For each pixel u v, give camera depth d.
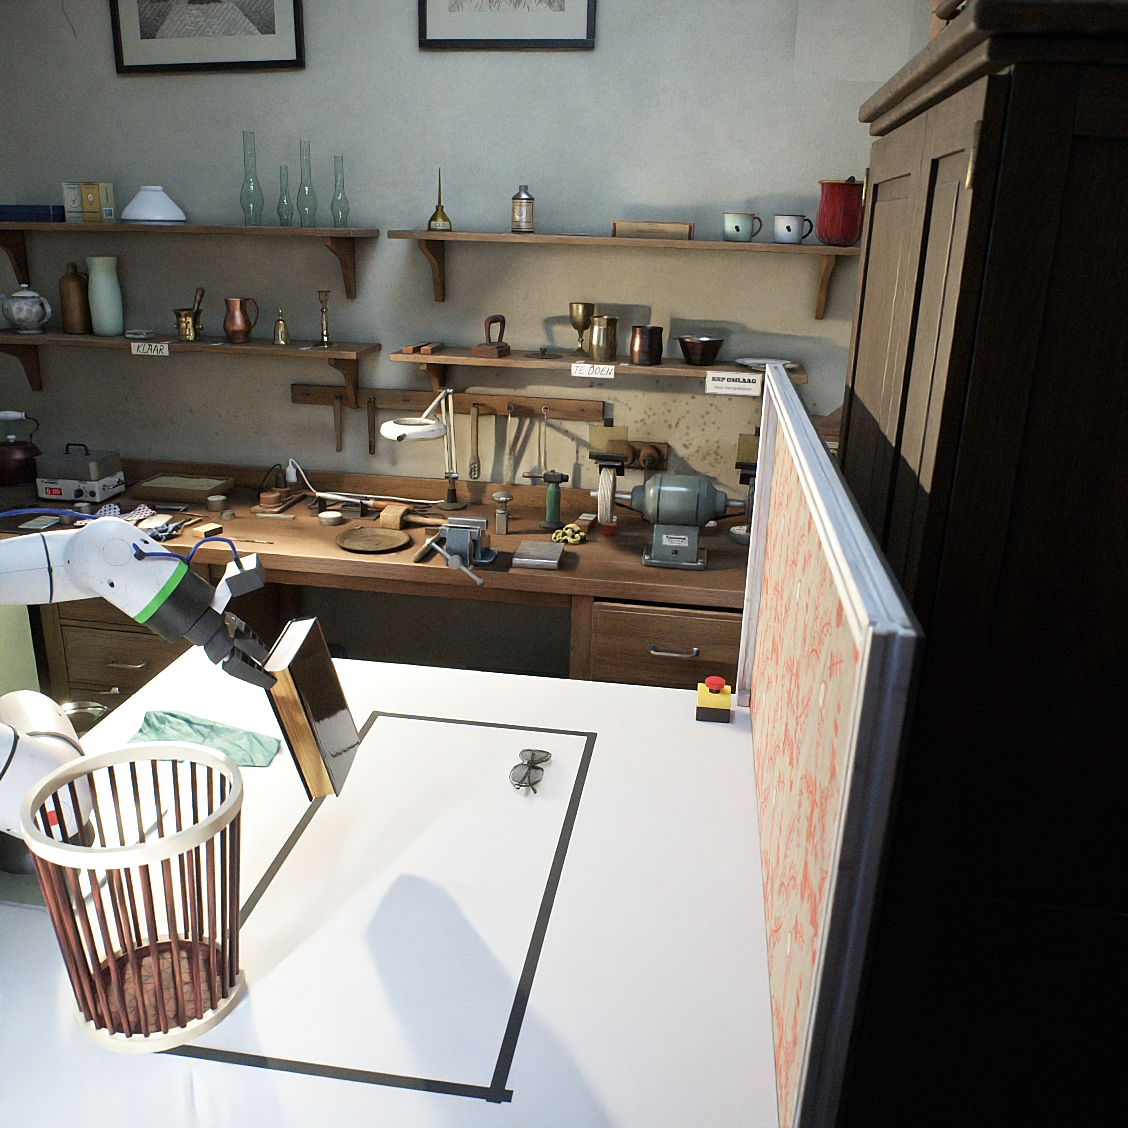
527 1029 1.258
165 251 3.138
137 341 3.015
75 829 1.354
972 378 0.979
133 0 2.906
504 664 3.404
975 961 1.192
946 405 0.993
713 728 2.038
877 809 0.704
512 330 3.048
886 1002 1.219
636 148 2.832
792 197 2.809
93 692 2.786
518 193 2.798
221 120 2.984
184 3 2.887
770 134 2.766
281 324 2.998
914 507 1.116
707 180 2.830
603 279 2.960
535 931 1.436
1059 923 1.150
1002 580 1.045
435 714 2.058
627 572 2.608
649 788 1.813
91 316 3.104
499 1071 1.193
